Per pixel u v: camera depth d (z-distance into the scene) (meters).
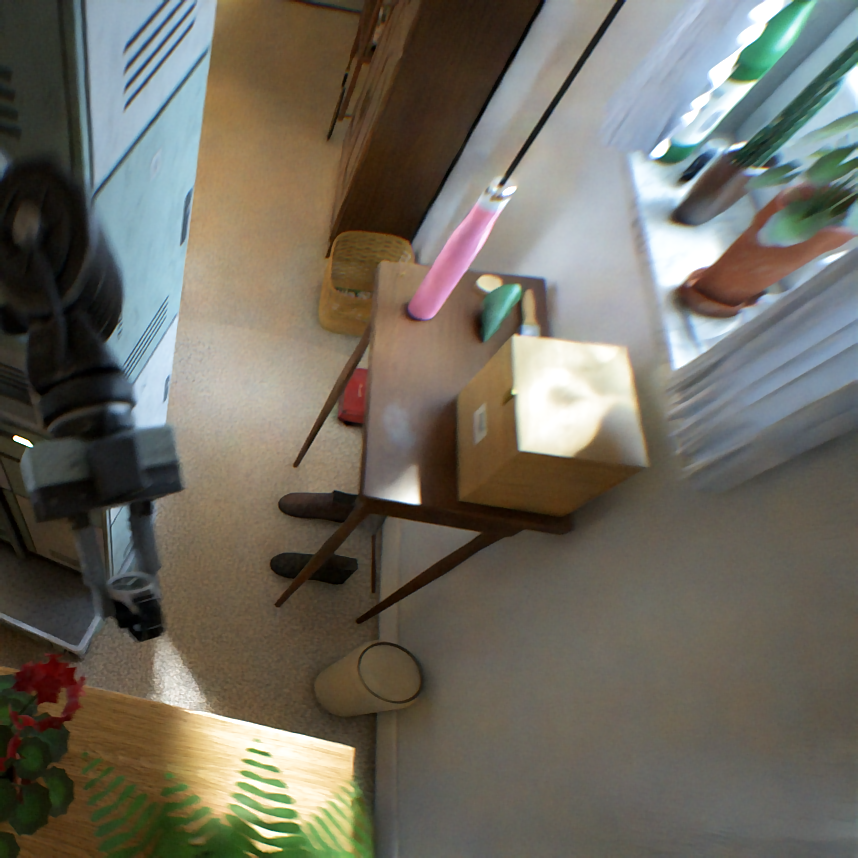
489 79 1.620
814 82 0.756
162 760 0.600
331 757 0.604
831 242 0.693
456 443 0.907
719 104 0.882
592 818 0.718
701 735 0.614
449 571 1.198
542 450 0.728
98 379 0.257
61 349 0.246
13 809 0.393
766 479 0.617
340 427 1.785
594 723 0.746
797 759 0.532
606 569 0.786
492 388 0.839
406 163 1.830
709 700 0.614
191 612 1.486
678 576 0.682
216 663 1.421
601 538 0.809
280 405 1.825
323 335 1.972
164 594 1.509
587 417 0.753
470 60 1.594
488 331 0.999
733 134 0.988
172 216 0.640
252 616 1.482
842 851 0.492
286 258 2.157
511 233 1.314
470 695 1.021
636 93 0.925
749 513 0.623
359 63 2.259
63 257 0.232
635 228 0.906
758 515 0.614
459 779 0.999
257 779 0.346
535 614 0.902
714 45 0.808
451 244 0.915
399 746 1.238
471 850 0.928
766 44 0.828
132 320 0.655
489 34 1.545
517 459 0.746
